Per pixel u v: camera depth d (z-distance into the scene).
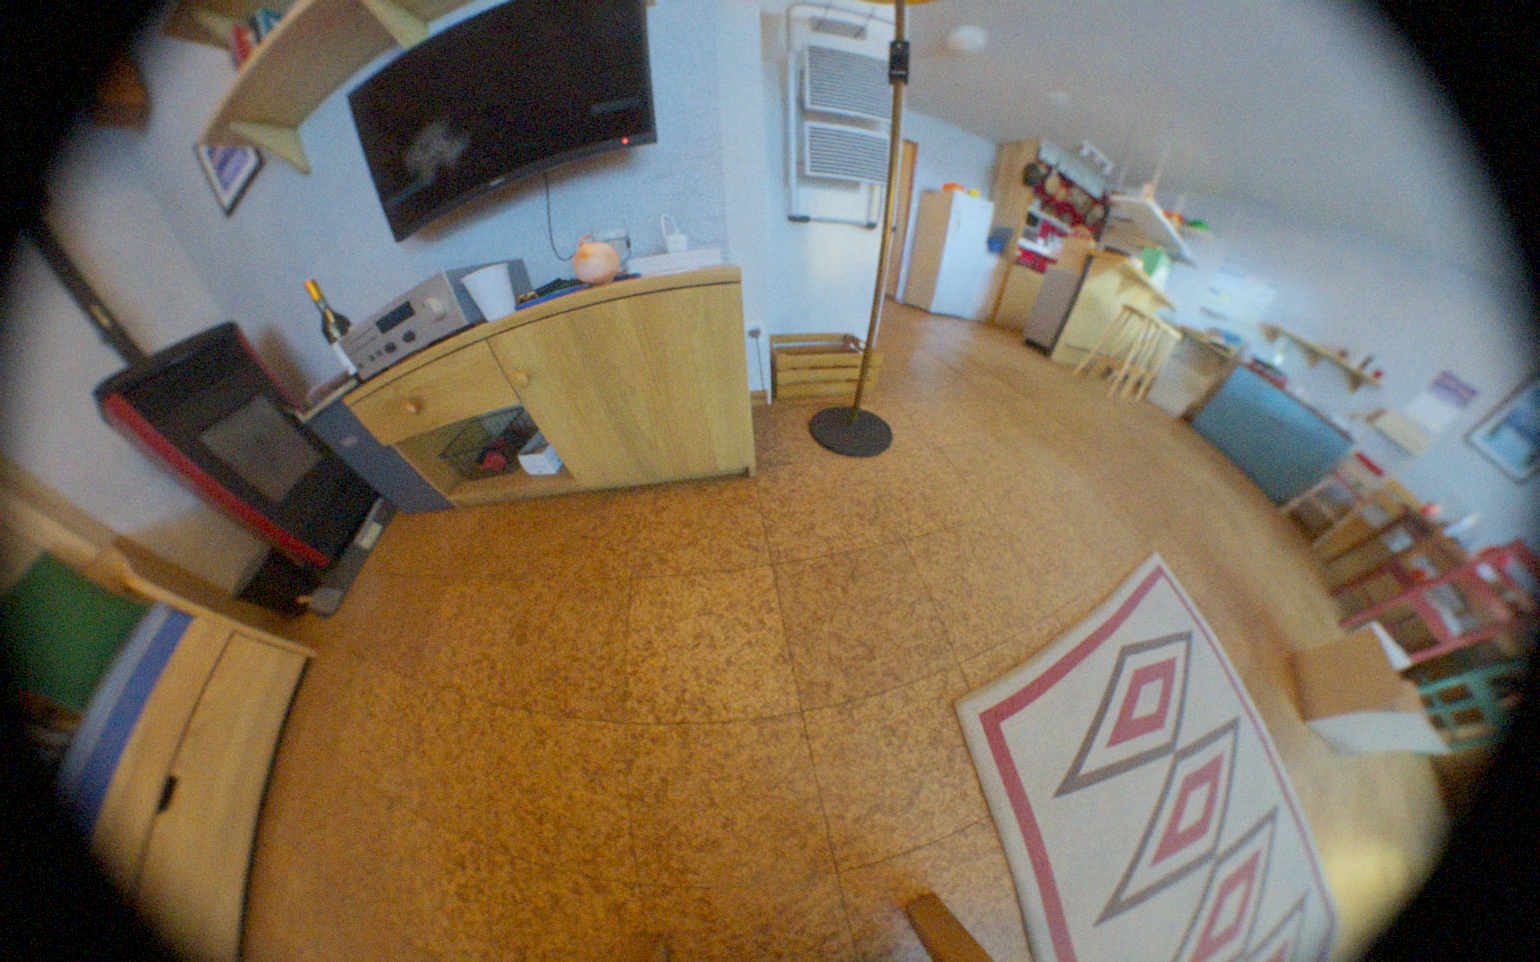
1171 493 0.565
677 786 0.241
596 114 0.206
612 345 0.392
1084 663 0.290
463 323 0.293
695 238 0.545
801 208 0.721
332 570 0.360
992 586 0.463
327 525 0.362
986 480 0.689
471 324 0.322
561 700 0.321
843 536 0.585
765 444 0.823
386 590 0.386
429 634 0.343
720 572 0.531
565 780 0.216
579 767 0.239
